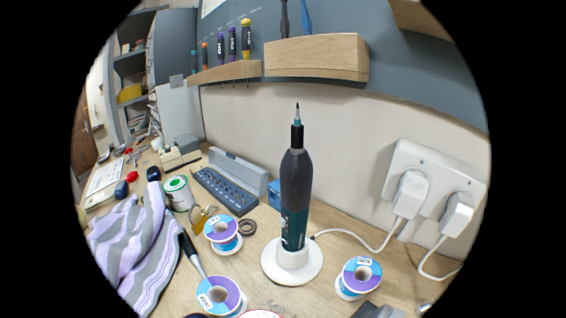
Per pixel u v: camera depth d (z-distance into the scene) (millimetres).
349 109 214
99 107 1783
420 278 129
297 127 113
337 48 133
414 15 62
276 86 287
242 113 386
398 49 120
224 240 190
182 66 430
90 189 282
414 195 124
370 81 163
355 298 136
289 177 123
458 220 86
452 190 107
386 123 183
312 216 277
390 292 130
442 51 81
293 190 126
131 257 135
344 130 232
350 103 209
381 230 230
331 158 266
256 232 248
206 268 183
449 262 124
